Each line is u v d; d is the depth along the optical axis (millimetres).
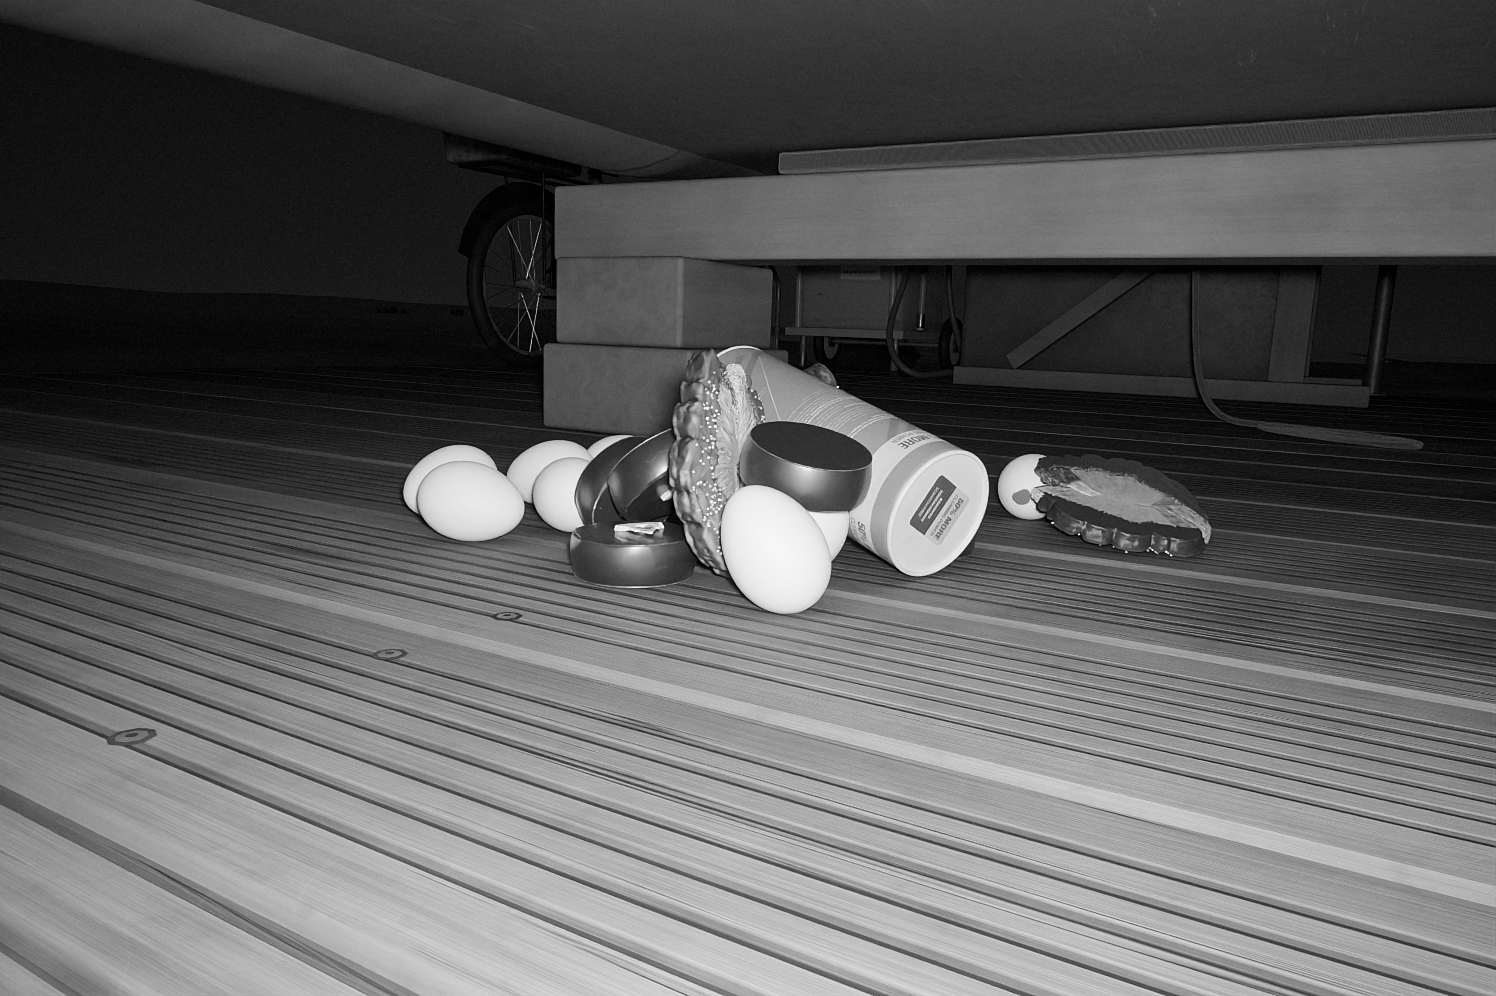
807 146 981
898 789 262
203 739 277
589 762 271
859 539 494
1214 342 2278
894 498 463
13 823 229
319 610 402
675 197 1083
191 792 247
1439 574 539
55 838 223
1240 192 815
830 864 224
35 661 334
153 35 612
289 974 180
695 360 458
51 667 328
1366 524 691
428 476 528
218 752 270
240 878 211
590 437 1057
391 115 822
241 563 475
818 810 249
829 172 995
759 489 417
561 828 235
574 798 251
